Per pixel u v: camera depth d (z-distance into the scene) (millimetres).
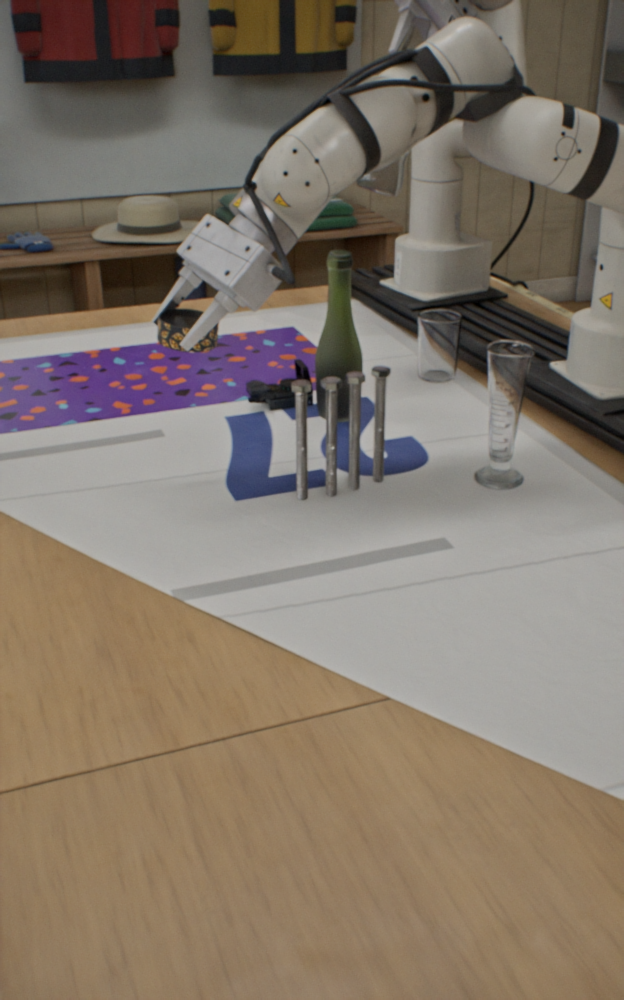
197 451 1268
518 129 1063
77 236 3086
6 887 678
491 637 924
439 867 692
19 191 3103
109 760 784
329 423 1121
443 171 1608
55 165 3107
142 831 721
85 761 783
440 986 613
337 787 759
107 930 648
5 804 744
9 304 3244
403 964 626
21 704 843
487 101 1098
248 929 648
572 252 3884
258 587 997
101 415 1366
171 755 789
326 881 682
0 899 669
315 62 3115
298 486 1147
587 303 3929
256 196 1069
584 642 917
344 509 1137
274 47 3058
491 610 961
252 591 990
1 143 3029
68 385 1461
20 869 691
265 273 1066
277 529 1097
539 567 1029
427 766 778
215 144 3245
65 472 1218
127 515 1125
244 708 838
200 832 720
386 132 1034
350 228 3173
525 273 3852
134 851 705
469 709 836
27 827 724
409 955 632
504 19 1594
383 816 733
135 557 1046
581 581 1006
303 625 939
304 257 3520
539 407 1394
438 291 1672
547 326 1569
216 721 824
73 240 3041
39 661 894
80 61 2885
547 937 643
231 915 658
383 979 617
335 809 739
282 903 666
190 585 999
